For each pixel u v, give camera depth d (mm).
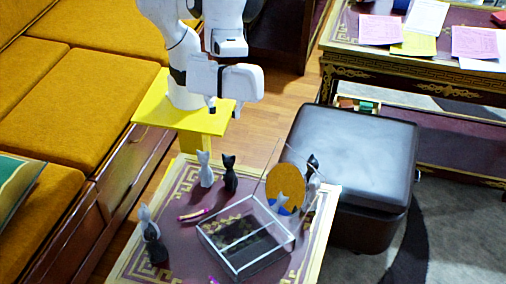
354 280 1719
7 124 1580
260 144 2178
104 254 1806
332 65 1664
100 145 1530
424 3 1702
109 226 1728
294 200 977
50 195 1387
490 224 1874
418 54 1524
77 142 1523
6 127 1570
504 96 1562
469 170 1890
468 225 1871
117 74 1747
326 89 1754
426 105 2331
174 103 1490
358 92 2398
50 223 1356
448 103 2340
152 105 1502
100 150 1528
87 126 1570
